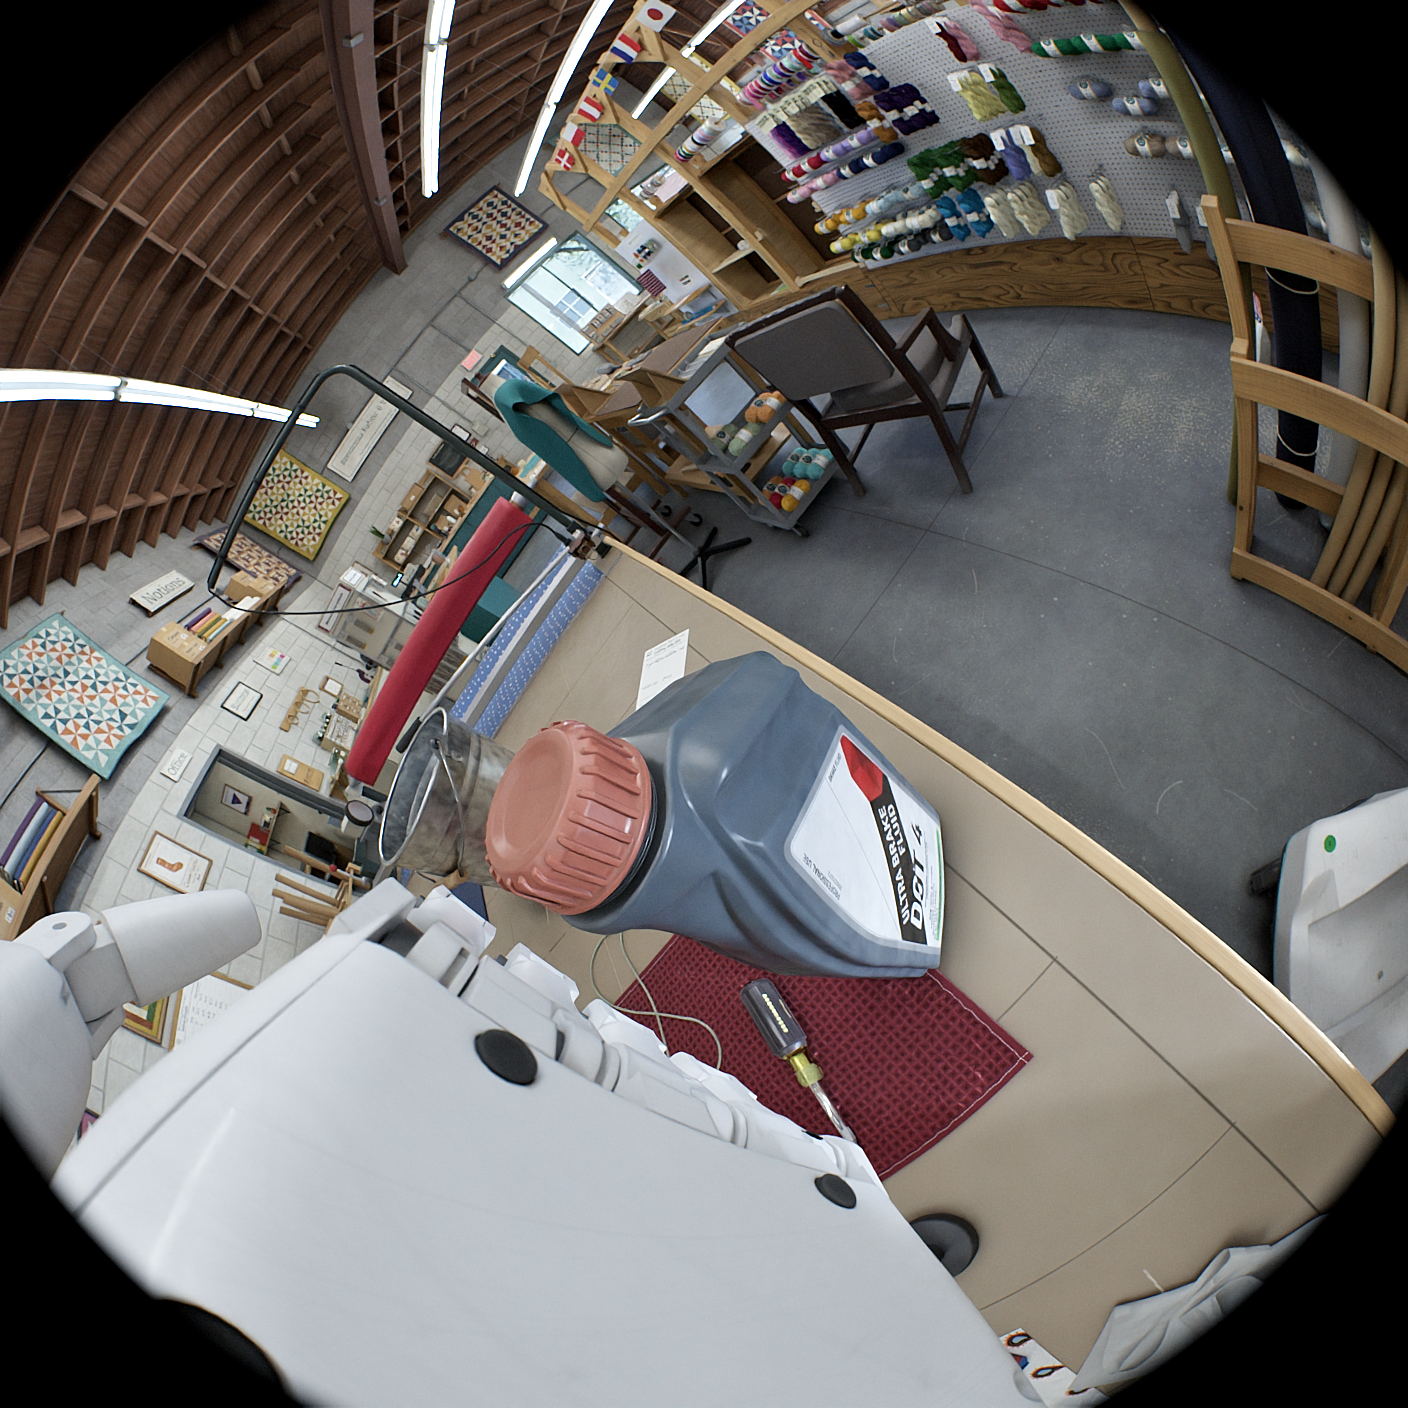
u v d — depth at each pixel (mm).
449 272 5349
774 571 2255
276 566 5551
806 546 2177
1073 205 946
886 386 1511
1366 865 221
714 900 187
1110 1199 132
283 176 1455
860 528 1983
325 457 5847
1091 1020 234
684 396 1667
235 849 2296
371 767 1569
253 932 51
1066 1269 107
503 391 1714
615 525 4049
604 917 157
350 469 6083
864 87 946
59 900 832
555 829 141
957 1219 195
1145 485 1106
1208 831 706
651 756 183
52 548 1426
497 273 5694
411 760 760
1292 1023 105
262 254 2292
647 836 159
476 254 5371
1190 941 207
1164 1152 128
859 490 2043
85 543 2067
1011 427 1607
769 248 2697
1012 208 1208
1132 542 1101
